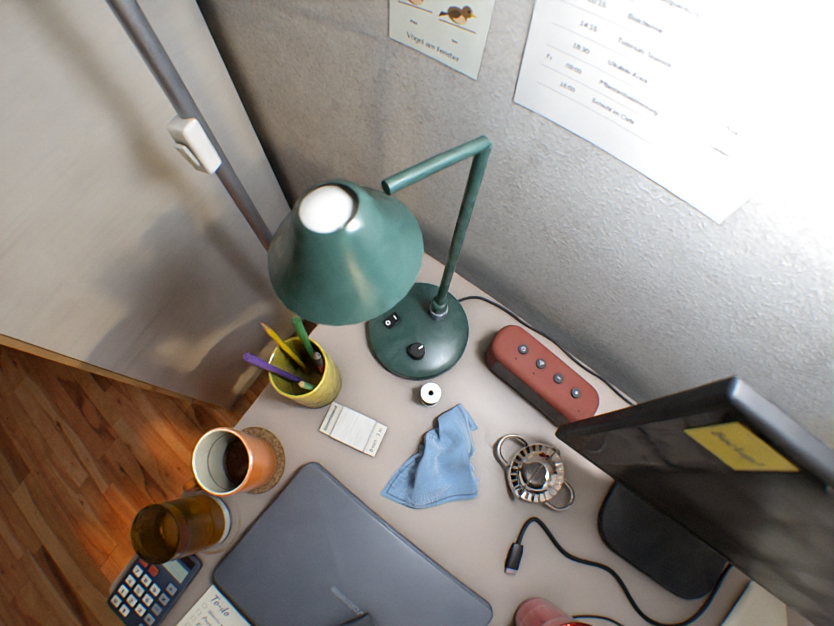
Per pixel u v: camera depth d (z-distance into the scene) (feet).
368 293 0.792
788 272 0.829
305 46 1.373
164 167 1.830
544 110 0.991
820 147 0.587
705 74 0.642
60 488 3.803
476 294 1.937
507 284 1.951
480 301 1.925
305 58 1.439
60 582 3.448
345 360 1.834
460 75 1.075
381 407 1.761
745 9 0.513
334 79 1.452
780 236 0.780
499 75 0.990
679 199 0.920
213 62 1.680
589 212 1.197
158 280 2.255
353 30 1.162
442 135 1.361
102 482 3.843
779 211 0.740
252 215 1.699
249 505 1.611
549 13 0.752
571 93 0.892
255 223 1.754
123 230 1.830
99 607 3.381
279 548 1.481
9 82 1.043
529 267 1.699
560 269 1.555
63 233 1.540
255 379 4.257
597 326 1.688
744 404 0.554
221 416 4.123
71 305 1.780
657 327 1.393
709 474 0.808
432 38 1.012
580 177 1.107
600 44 0.739
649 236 1.094
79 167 1.440
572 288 1.600
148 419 4.100
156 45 0.885
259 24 1.410
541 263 1.613
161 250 2.144
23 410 4.113
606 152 0.970
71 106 1.267
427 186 1.706
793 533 0.721
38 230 1.427
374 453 1.678
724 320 1.115
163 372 2.786
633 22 0.656
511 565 1.496
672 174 0.876
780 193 0.710
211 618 1.427
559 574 1.500
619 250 1.234
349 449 1.699
